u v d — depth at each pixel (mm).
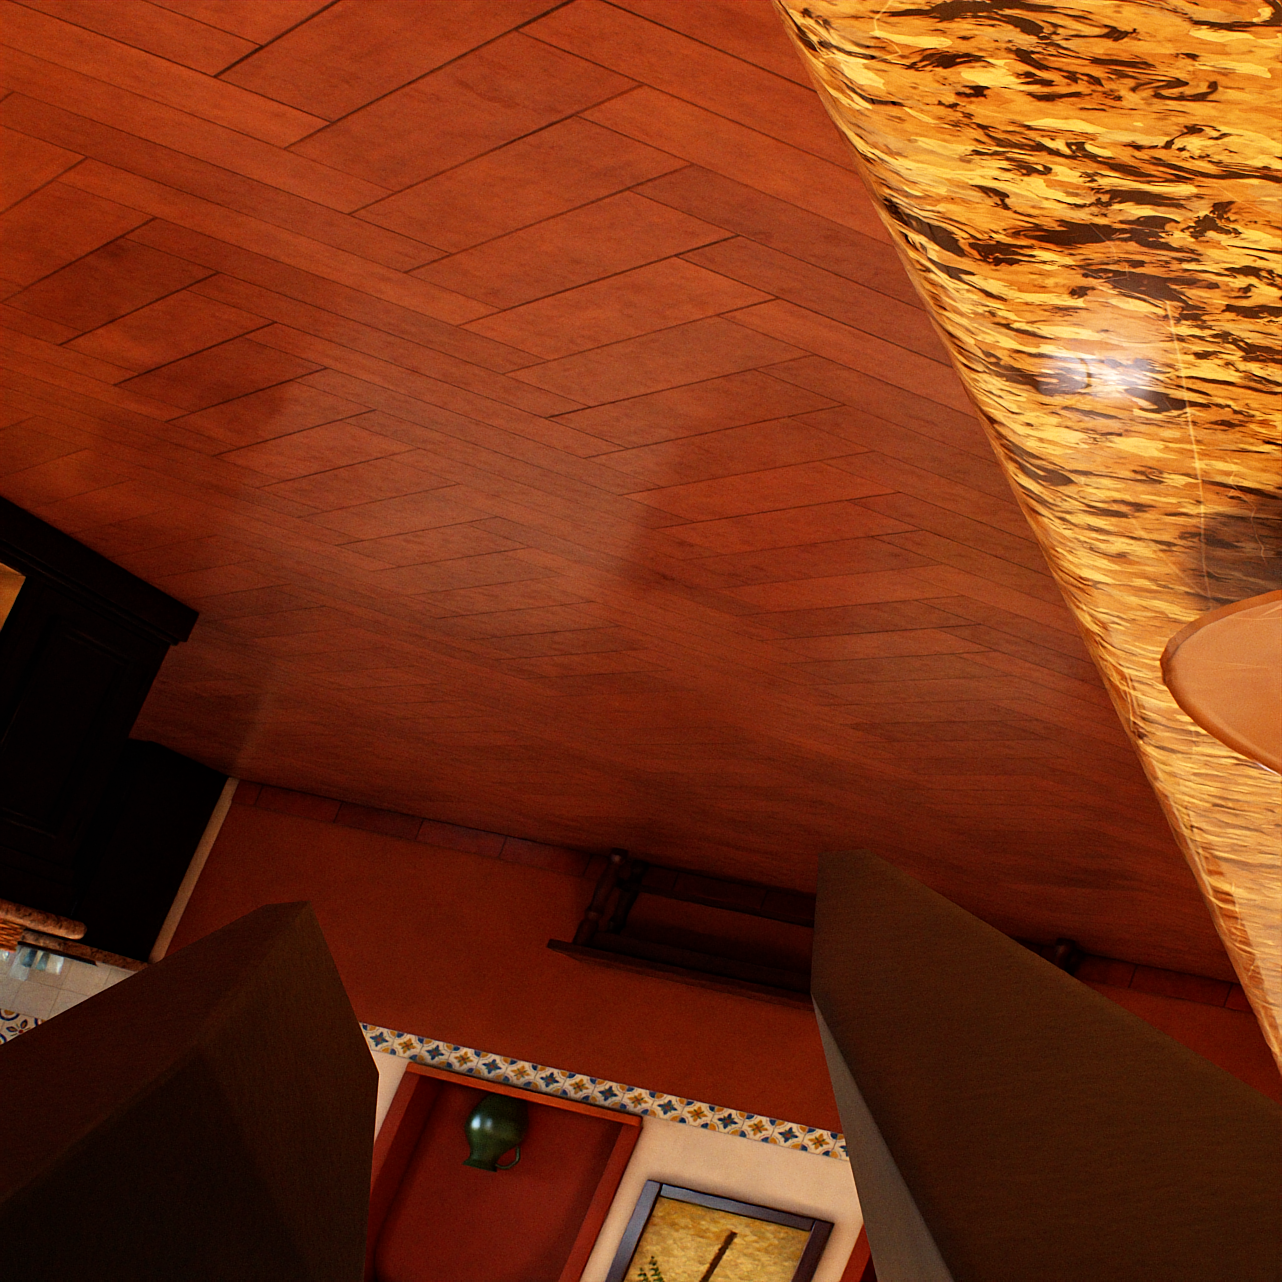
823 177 2366
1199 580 436
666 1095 8641
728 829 7401
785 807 6657
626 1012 8783
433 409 3538
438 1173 8950
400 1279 8839
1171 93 253
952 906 79
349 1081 90
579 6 2112
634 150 2411
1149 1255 51
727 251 2630
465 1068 8837
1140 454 375
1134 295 312
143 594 5554
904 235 319
